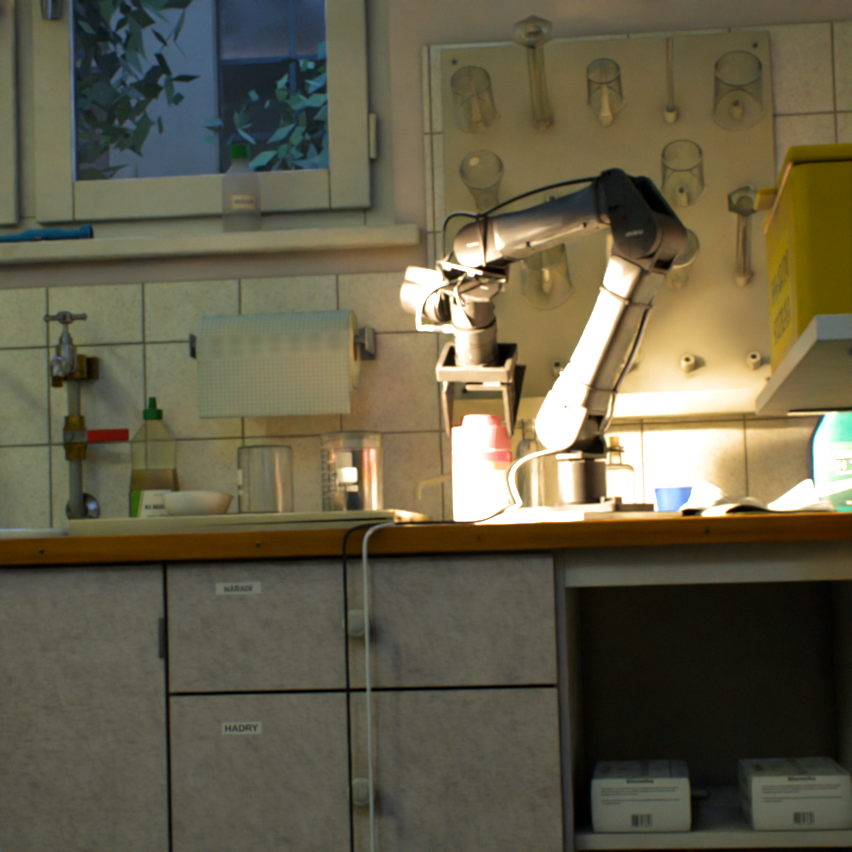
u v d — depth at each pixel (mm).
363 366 3098
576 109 3071
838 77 3044
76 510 3096
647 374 3035
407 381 3090
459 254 2673
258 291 3124
